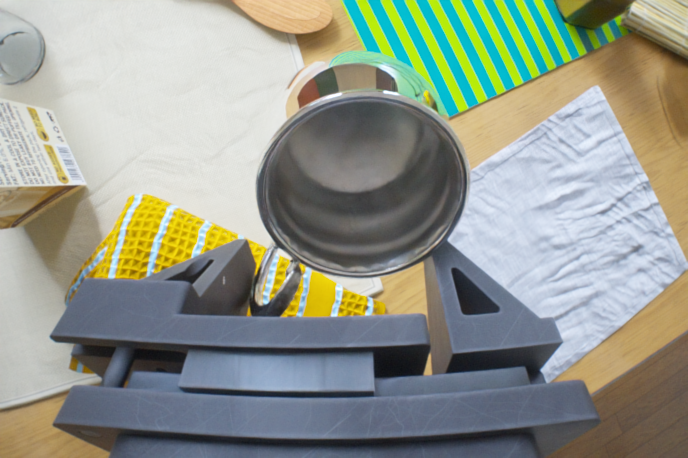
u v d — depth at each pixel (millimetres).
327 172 166
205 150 271
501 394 59
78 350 77
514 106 289
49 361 256
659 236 292
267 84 276
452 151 104
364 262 124
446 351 97
